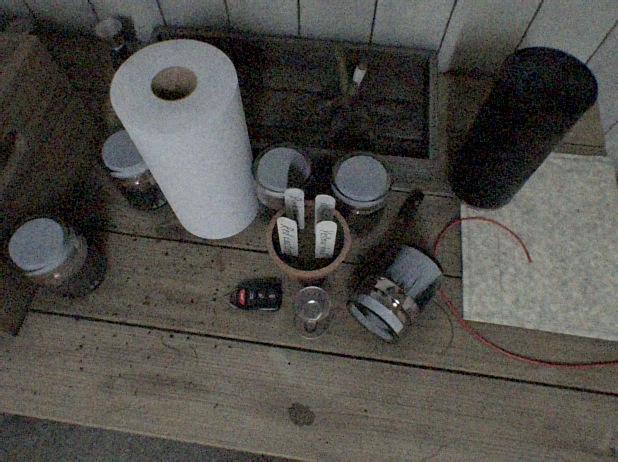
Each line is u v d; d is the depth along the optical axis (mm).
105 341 544
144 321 555
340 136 668
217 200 515
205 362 533
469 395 515
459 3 635
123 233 616
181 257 593
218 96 416
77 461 1241
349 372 527
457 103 709
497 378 525
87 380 524
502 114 470
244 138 481
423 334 546
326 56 716
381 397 514
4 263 508
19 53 497
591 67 701
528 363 531
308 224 537
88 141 637
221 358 535
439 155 664
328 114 662
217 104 411
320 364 531
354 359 533
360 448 491
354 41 721
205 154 435
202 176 465
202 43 447
